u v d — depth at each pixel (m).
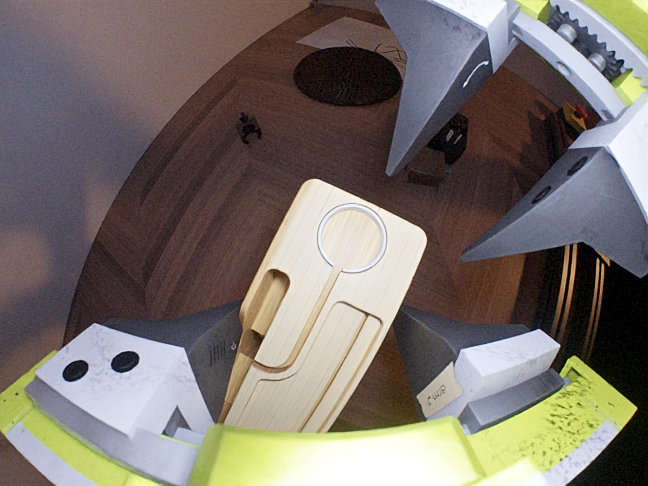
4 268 0.114
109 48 0.154
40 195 0.159
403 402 0.218
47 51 0.077
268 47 0.388
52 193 0.179
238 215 0.284
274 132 0.316
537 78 0.332
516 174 0.289
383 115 0.319
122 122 0.251
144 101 0.269
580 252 0.248
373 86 0.331
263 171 0.299
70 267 0.246
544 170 0.291
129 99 0.240
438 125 0.070
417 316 0.083
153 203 0.297
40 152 0.137
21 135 0.099
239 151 0.310
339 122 0.317
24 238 0.145
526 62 0.318
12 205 0.116
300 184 0.292
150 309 0.256
